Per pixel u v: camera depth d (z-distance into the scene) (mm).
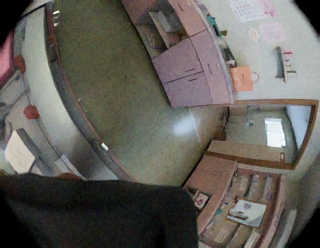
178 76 1072
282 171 883
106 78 921
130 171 1124
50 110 95
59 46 512
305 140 467
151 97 1304
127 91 1088
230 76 782
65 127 114
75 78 709
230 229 833
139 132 1206
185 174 1862
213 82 851
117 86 1008
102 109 919
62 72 324
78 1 403
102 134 924
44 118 88
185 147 1807
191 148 1940
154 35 1100
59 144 106
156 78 1344
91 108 845
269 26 343
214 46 645
